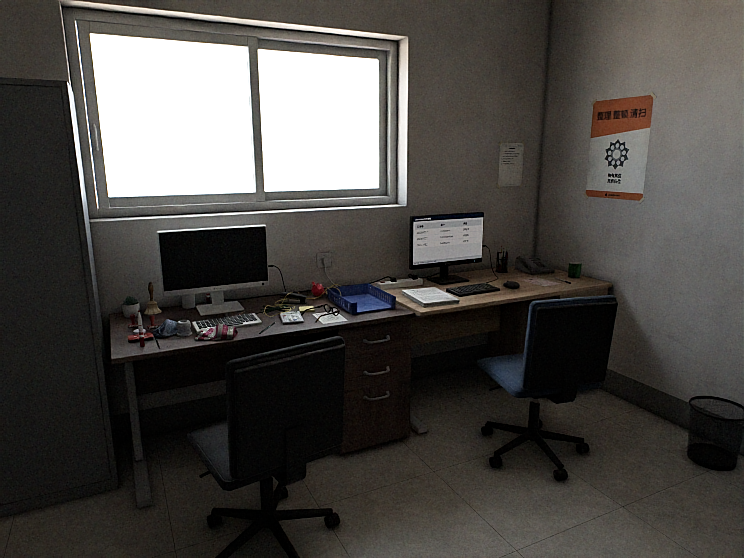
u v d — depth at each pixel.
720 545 2.111
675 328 3.001
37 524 2.242
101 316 2.722
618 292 3.320
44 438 2.287
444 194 3.494
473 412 3.208
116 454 2.653
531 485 2.497
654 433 2.960
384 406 2.766
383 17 3.066
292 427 1.792
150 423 2.942
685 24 2.775
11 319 2.143
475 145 3.524
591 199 3.432
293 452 1.805
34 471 2.295
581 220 3.523
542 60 3.626
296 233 3.096
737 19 2.550
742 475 2.570
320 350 1.784
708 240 2.784
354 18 2.992
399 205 3.412
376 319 2.615
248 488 2.481
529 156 3.744
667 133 2.925
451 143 3.439
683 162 2.861
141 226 2.720
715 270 2.767
